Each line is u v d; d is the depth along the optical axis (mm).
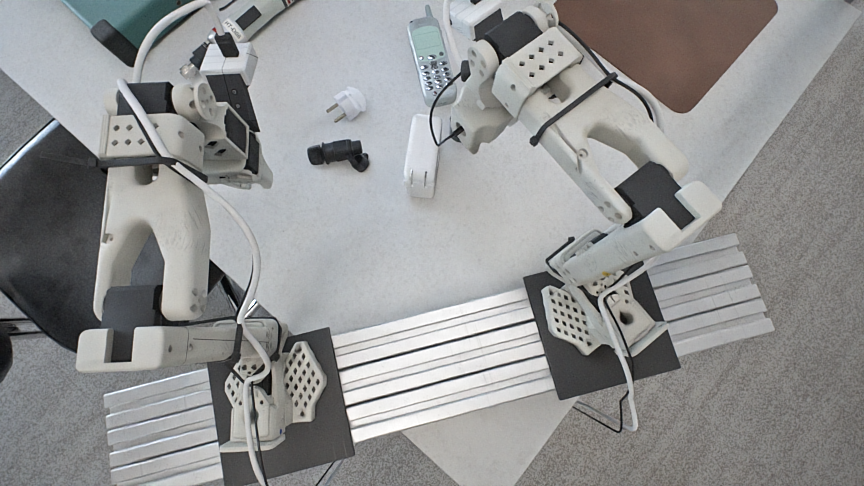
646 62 592
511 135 574
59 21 615
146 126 248
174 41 607
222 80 323
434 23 583
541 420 502
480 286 534
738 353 1310
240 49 330
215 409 463
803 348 1311
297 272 539
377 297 532
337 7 616
